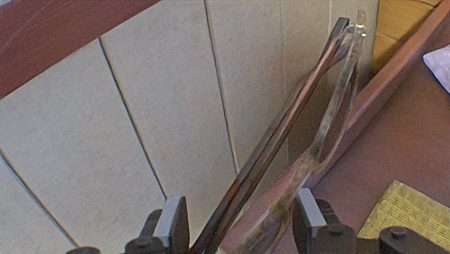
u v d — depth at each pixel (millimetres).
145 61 263
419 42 362
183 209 150
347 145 308
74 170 251
